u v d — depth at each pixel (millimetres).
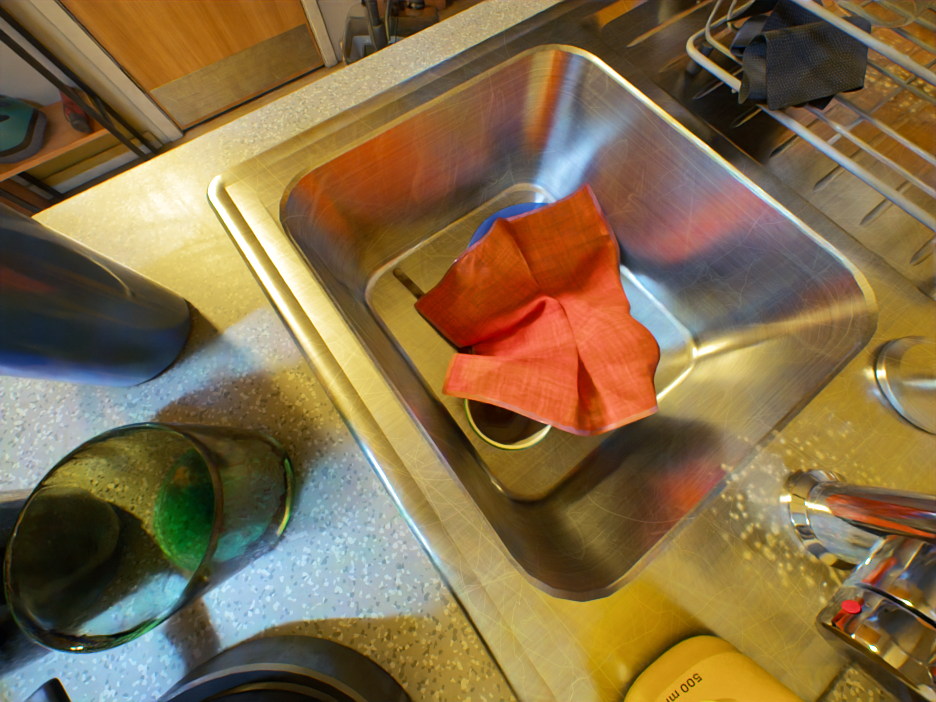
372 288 382
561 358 272
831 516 156
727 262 289
